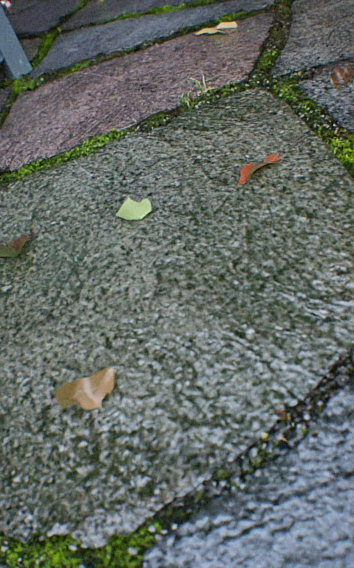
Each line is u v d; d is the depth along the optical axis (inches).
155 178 22.79
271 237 18.19
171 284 18.13
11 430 15.85
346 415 12.91
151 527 12.31
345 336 14.59
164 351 16.26
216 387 14.83
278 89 24.77
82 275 19.89
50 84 35.34
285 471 12.41
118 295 18.56
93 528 12.87
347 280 15.91
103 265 19.88
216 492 12.65
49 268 20.81
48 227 22.77
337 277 16.11
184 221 20.20
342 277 16.05
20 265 21.57
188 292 17.64
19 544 12.83
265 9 33.23
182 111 26.21
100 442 14.68
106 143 26.38
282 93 24.62
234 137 23.22
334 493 11.62
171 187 21.98
